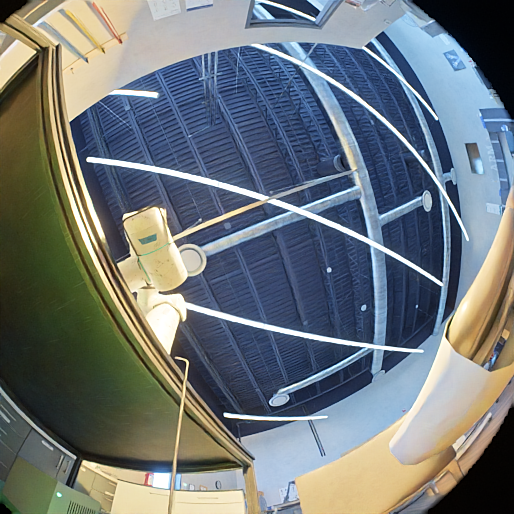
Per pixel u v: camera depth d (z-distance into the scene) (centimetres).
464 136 189.2
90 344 43.8
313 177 428.4
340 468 43.3
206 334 579.2
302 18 281.6
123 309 39.2
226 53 360.1
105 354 44.6
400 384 435.3
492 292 8.7
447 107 190.0
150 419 52.8
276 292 550.2
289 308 569.7
